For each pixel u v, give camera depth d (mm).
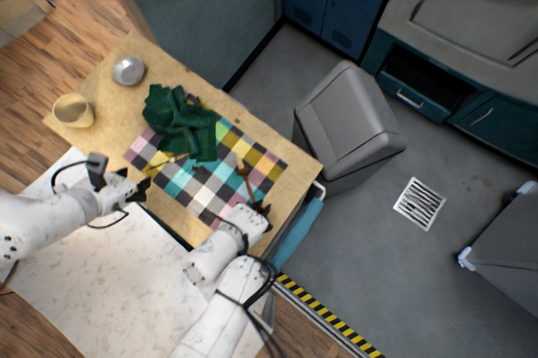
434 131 1845
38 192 1021
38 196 1017
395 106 1893
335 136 1073
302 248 1701
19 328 1659
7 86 2003
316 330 1597
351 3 1545
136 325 909
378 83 1868
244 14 1589
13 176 1860
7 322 1669
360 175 1366
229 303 462
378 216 1731
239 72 1932
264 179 875
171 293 928
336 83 1043
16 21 2109
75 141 924
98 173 569
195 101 943
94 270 953
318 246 1701
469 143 1819
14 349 1638
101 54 2055
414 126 1857
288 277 1665
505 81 1357
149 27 1113
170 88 958
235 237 623
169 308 918
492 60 1322
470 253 1538
